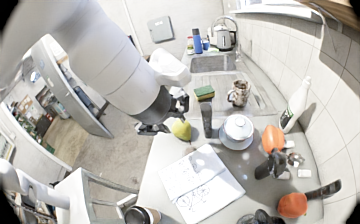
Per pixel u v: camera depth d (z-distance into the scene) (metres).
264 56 0.552
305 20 0.143
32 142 0.559
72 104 1.095
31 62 1.381
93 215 0.241
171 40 1.710
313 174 0.156
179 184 0.270
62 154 1.501
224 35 0.871
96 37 0.058
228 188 0.237
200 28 1.501
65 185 0.303
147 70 0.121
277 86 0.470
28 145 0.473
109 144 1.524
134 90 0.112
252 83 0.542
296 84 0.310
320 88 0.176
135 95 0.116
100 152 1.431
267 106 0.407
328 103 0.145
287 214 0.105
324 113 0.164
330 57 0.102
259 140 0.320
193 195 0.248
